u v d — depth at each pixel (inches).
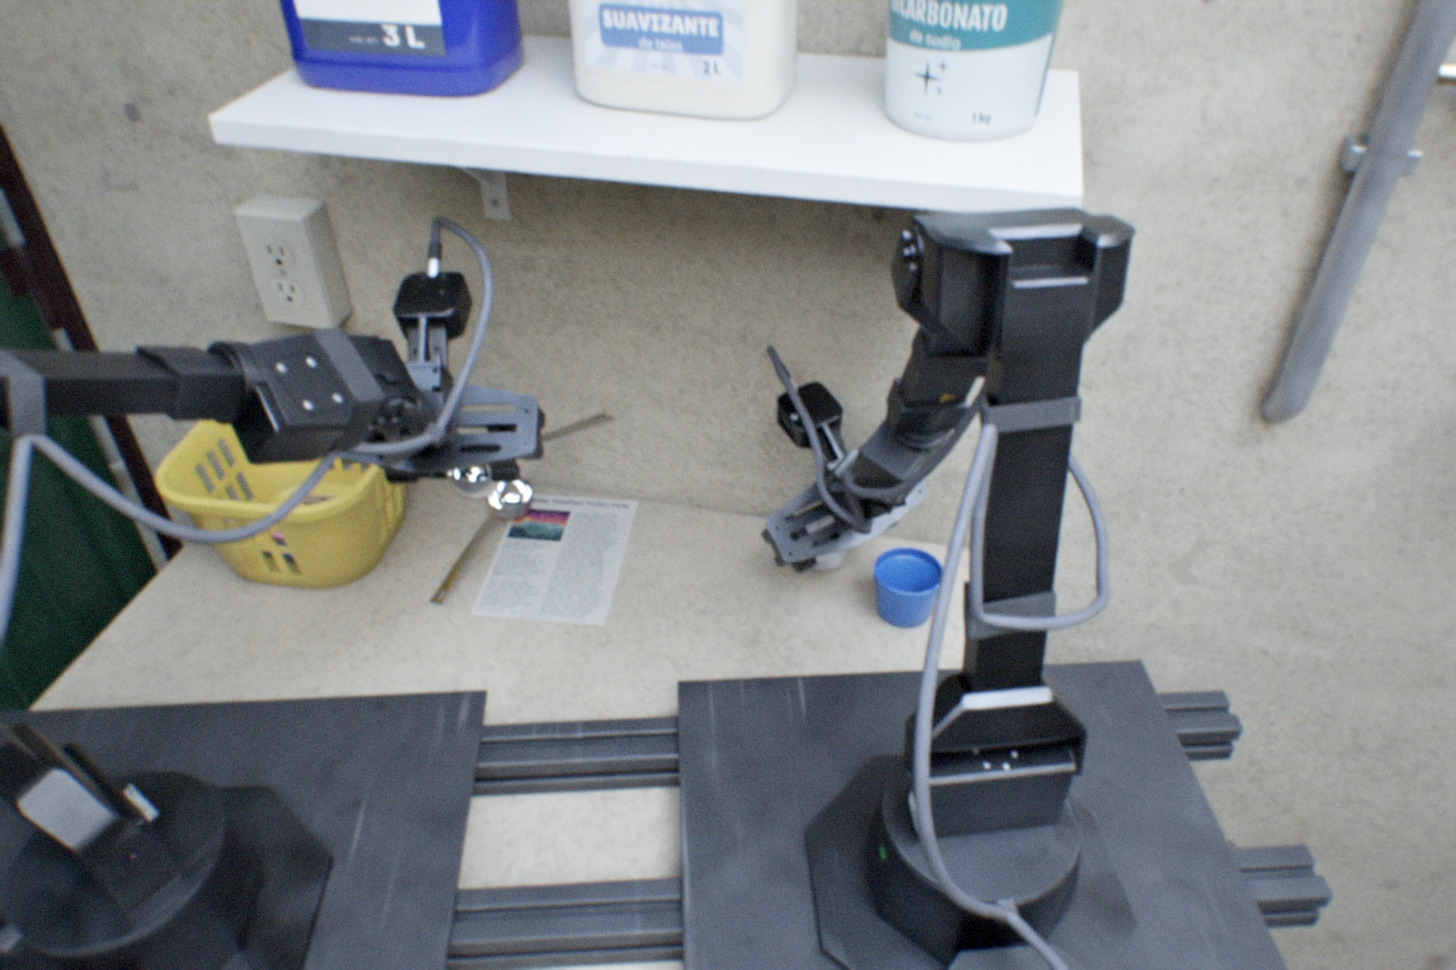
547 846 31.56
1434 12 26.42
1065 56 30.28
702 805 30.48
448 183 37.53
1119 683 33.88
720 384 39.96
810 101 28.58
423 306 29.88
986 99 25.44
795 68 28.59
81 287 44.68
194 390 21.77
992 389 21.00
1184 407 36.05
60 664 48.45
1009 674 23.74
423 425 27.44
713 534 42.36
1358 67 28.71
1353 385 34.18
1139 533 39.61
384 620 38.81
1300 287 32.67
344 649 37.72
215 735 32.54
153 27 36.51
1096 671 34.27
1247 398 35.32
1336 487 36.54
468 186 37.41
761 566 40.90
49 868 25.48
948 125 25.96
